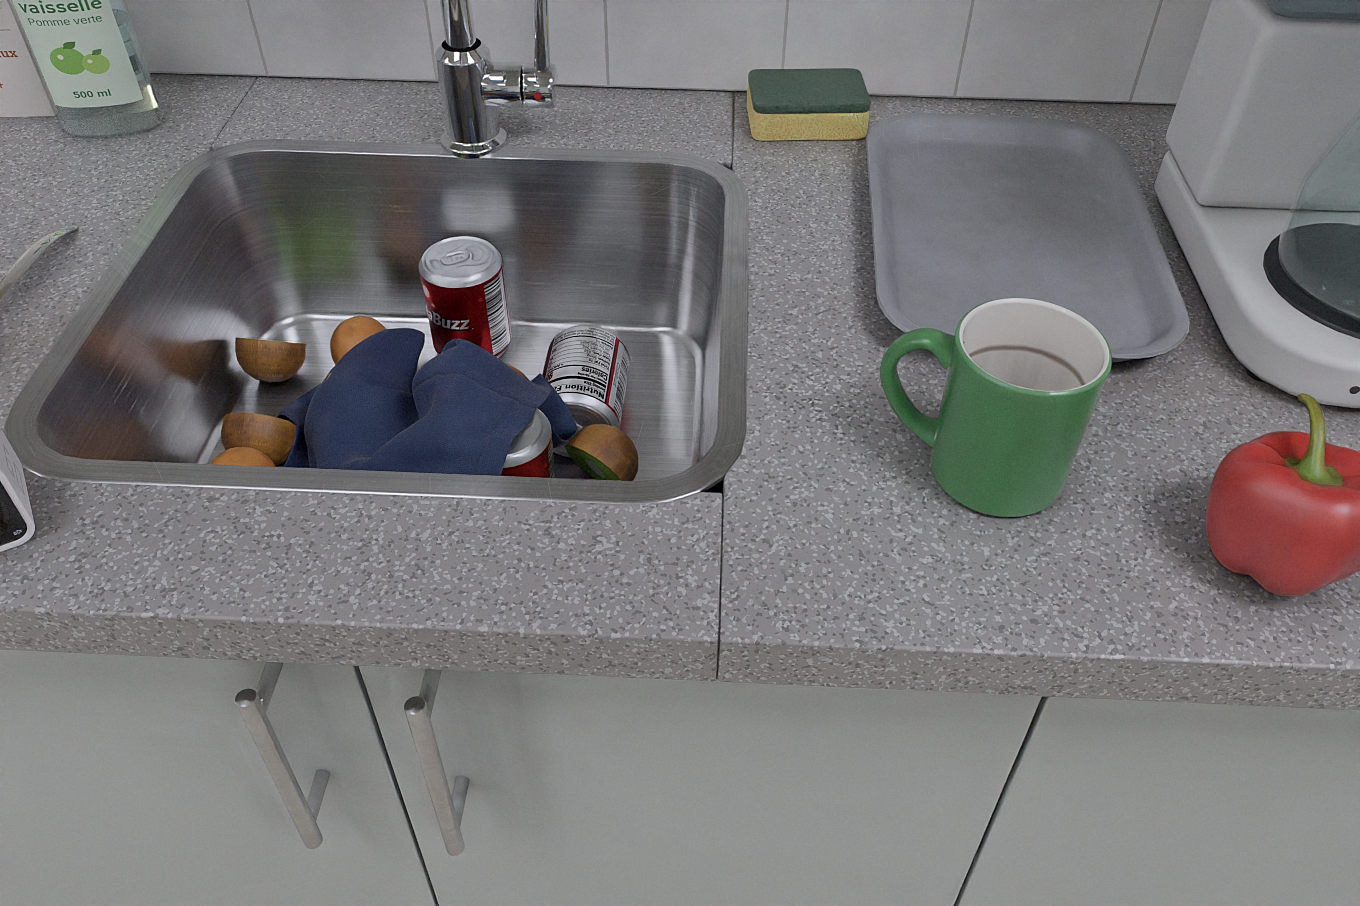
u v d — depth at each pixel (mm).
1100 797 719
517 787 744
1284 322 685
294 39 957
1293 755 673
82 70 866
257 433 824
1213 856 767
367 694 683
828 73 931
